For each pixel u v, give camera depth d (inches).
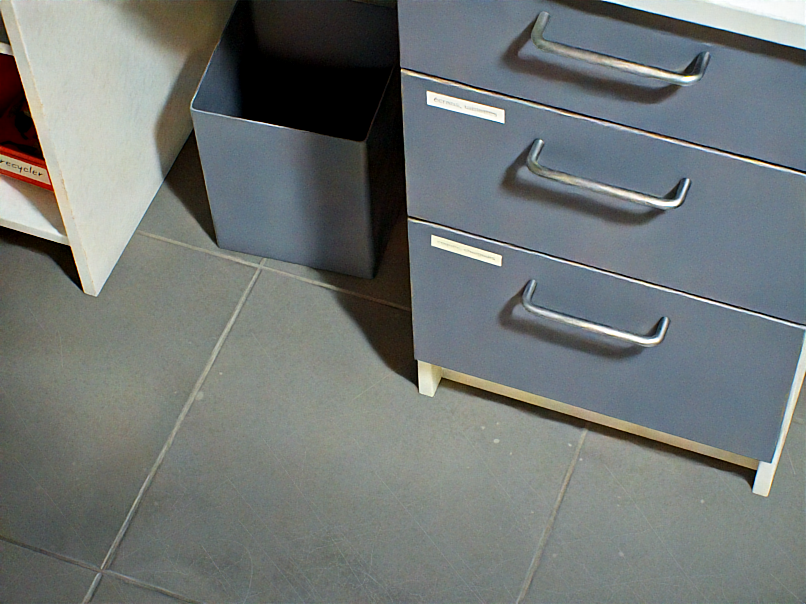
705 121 64.45
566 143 68.07
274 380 88.47
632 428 85.81
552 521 83.72
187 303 91.19
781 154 64.41
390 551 83.10
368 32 89.32
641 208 69.52
